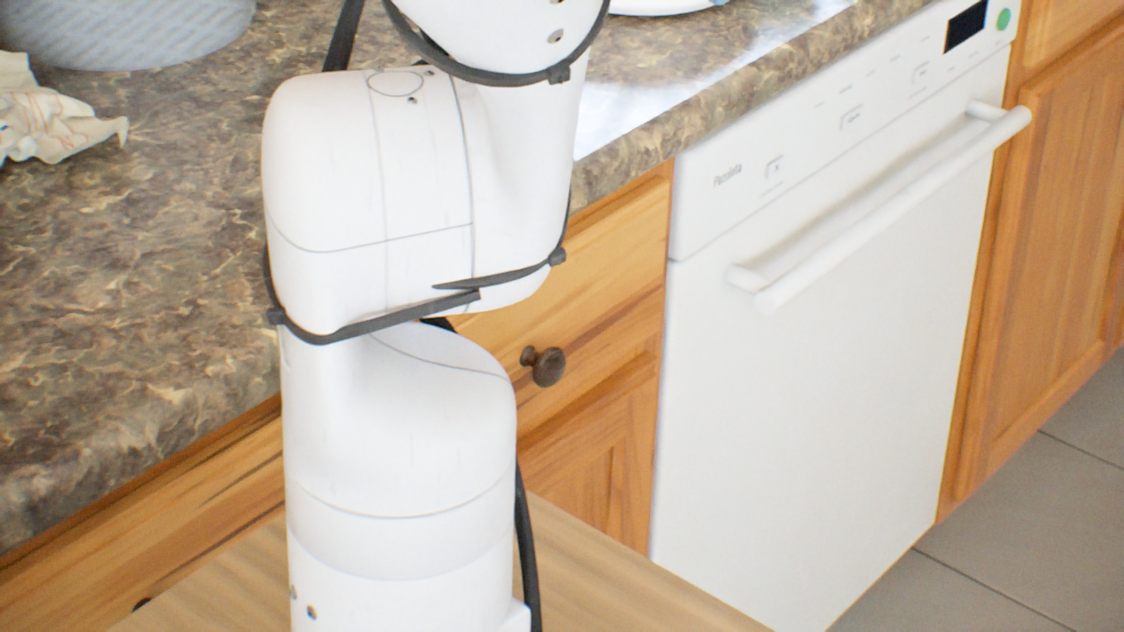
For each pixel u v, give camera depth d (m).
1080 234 2.294
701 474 1.705
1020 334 2.240
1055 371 2.394
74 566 1.064
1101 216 2.335
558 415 1.465
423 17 0.533
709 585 1.799
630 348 1.495
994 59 1.927
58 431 1.056
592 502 1.536
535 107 0.583
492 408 0.716
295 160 0.640
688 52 1.521
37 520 1.021
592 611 0.909
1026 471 2.534
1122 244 2.423
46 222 1.252
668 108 1.433
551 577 0.929
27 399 1.081
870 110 1.724
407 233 0.644
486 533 0.728
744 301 1.659
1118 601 2.315
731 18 1.582
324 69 0.722
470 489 0.709
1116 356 2.784
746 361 1.701
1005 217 2.078
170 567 1.129
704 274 1.583
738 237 1.610
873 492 2.060
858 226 1.674
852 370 1.901
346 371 0.666
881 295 1.897
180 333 1.145
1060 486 2.509
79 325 1.148
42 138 1.329
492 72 0.558
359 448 0.681
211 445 1.150
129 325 1.150
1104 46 2.127
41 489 1.021
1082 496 2.492
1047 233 2.197
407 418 0.692
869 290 1.869
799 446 1.859
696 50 1.525
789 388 1.795
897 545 2.176
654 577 0.932
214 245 1.235
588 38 0.565
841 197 1.746
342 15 0.713
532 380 1.386
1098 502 2.483
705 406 1.666
